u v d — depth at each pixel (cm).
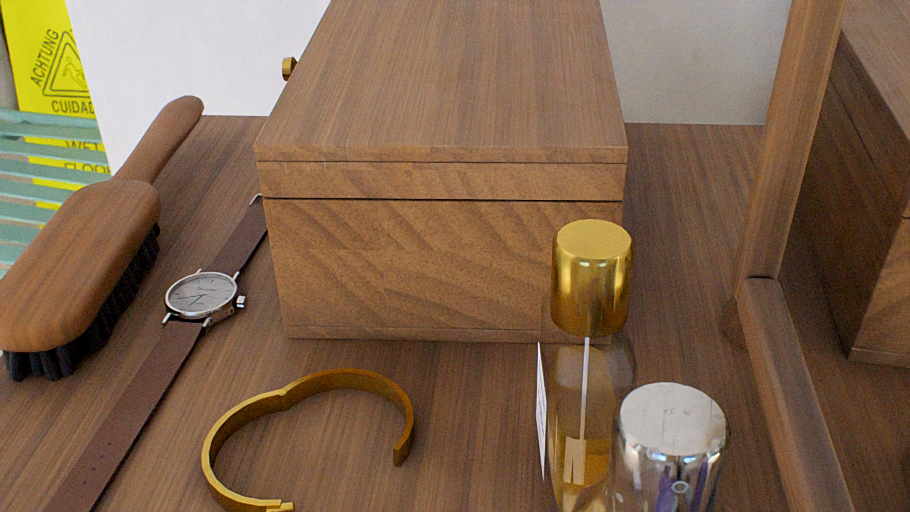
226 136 62.1
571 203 38.6
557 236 29.9
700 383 40.5
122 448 37.7
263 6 76.7
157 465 37.3
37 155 135.9
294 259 41.2
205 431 38.8
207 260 49.6
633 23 74.4
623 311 30.4
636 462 20.6
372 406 39.8
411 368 41.8
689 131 60.9
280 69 79.8
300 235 40.4
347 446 37.9
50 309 40.5
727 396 39.7
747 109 77.7
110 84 82.3
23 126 143.5
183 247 50.8
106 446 37.8
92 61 81.2
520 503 35.1
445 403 39.9
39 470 37.2
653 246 49.6
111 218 46.6
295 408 39.8
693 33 74.4
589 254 29.0
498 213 39.1
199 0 77.0
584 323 30.1
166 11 77.8
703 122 78.7
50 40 169.8
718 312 44.6
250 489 36.1
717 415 21.1
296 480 36.4
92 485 36.1
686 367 41.4
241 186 56.3
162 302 46.6
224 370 42.1
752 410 39.0
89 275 42.6
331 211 39.6
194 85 81.5
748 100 77.2
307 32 77.6
